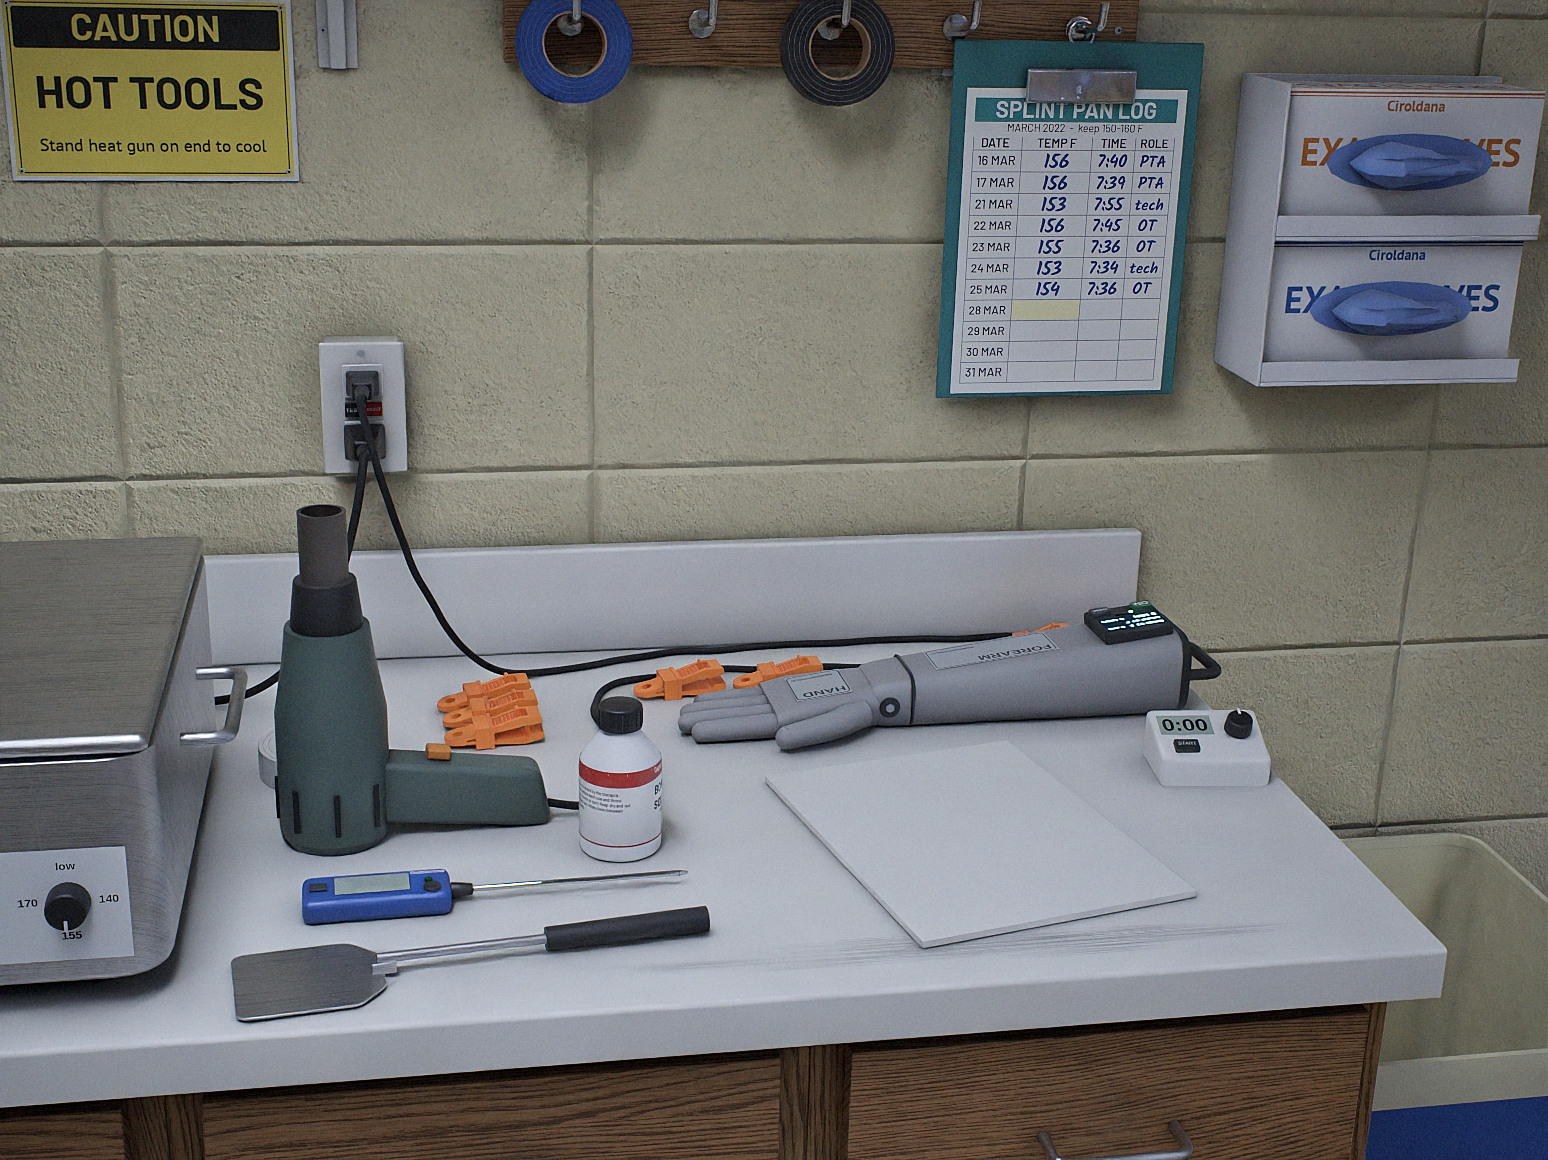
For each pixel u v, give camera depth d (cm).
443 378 176.4
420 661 181.6
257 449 175.4
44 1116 125.0
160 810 123.8
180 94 164.5
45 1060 120.7
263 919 136.3
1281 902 142.6
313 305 172.3
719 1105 133.7
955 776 159.8
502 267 174.2
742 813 153.8
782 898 141.1
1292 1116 142.6
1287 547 196.9
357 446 167.5
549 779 158.7
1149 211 179.8
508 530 181.9
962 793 156.8
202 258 169.4
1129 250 180.7
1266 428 192.3
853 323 181.5
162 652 132.4
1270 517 195.5
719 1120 134.0
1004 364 182.1
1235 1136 142.3
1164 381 185.6
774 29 170.1
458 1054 125.7
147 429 173.2
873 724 169.4
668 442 182.0
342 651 141.1
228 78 164.8
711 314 178.9
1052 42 173.5
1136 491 192.0
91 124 164.0
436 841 148.0
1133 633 171.9
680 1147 134.2
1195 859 148.6
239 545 177.9
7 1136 125.0
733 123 173.7
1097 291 181.4
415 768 146.8
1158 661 171.5
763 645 186.5
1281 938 137.7
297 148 167.6
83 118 163.7
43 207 165.7
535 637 183.5
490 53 168.2
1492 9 182.8
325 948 132.0
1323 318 180.1
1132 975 132.9
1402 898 209.7
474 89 168.9
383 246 171.7
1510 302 183.0
